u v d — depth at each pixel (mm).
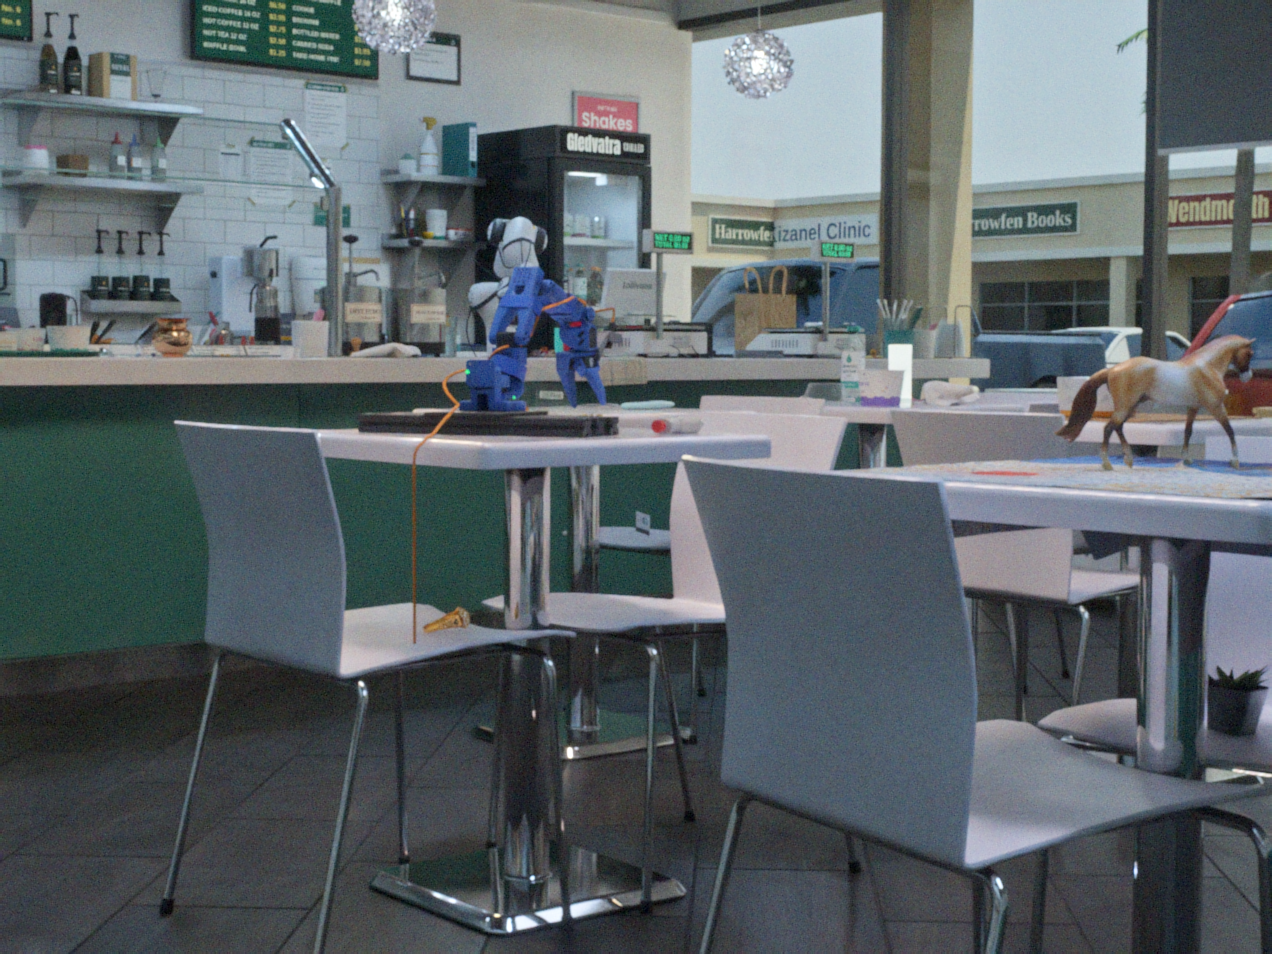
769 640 2060
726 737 2166
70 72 8156
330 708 5057
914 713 1864
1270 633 2635
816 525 1912
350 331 6239
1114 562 7042
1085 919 3188
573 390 3516
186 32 8678
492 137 9585
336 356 6039
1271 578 2637
